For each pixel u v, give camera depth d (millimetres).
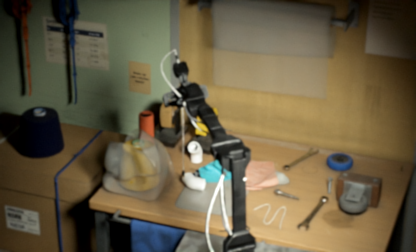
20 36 4119
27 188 3729
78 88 4131
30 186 3720
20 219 3821
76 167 3720
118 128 4148
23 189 3739
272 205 3437
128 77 4016
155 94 4006
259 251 3145
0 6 4087
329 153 3781
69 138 3929
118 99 4082
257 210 3407
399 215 3766
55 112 3775
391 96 3637
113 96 4085
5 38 4151
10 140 3911
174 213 3386
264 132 3901
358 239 3250
